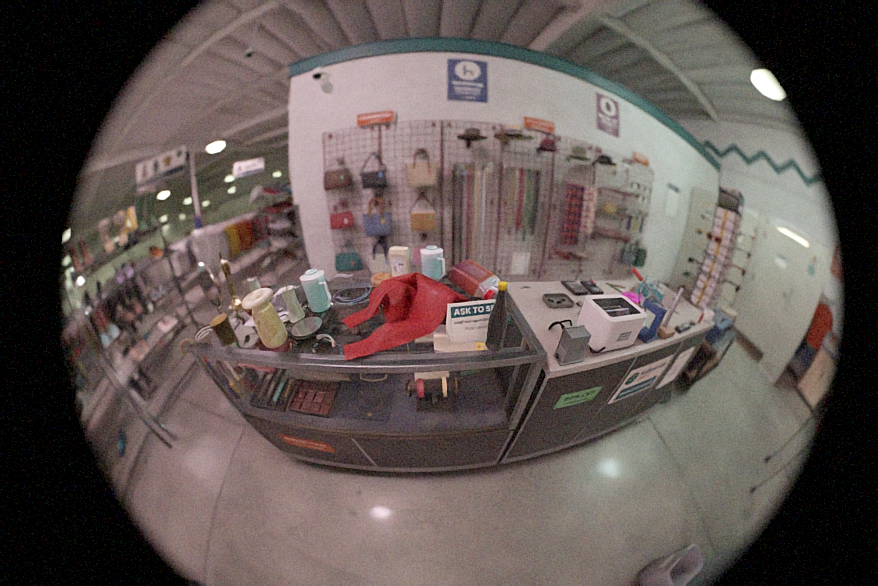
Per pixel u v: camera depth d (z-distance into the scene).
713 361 1.207
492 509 0.766
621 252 2.482
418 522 0.702
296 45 1.479
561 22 1.146
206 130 2.826
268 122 4.823
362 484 0.860
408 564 0.481
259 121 4.040
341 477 0.873
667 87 1.504
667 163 1.882
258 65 1.511
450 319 0.520
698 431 0.776
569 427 0.798
